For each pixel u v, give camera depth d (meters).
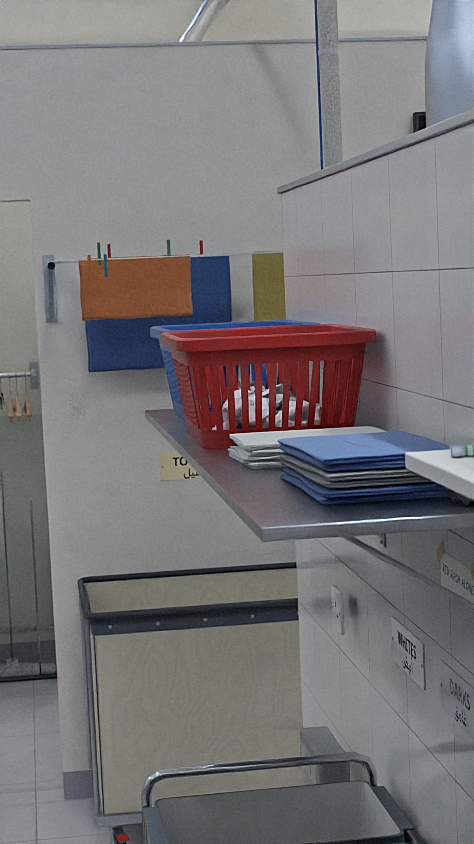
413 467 1.650
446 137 2.236
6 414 7.253
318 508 1.966
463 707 2.313
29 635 7.363
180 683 4.746
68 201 5.186
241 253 4.831
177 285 4.929
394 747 2.807
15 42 7.105
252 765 2.784
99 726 4.725
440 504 1.953
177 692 4.748
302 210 3.410
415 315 2.474
